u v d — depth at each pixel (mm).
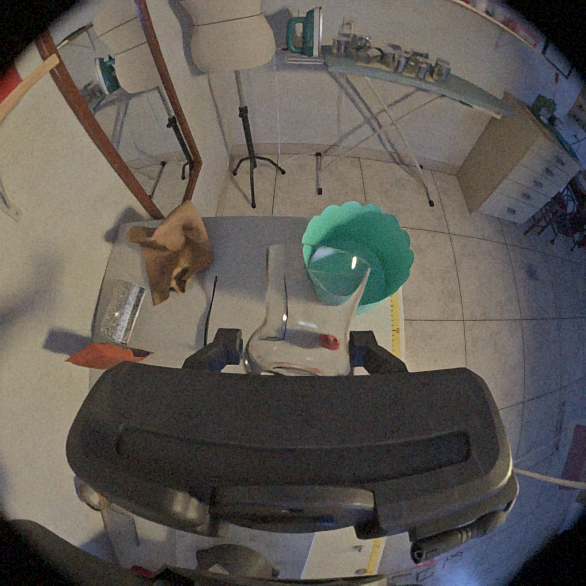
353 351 149
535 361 1181
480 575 606
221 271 529
